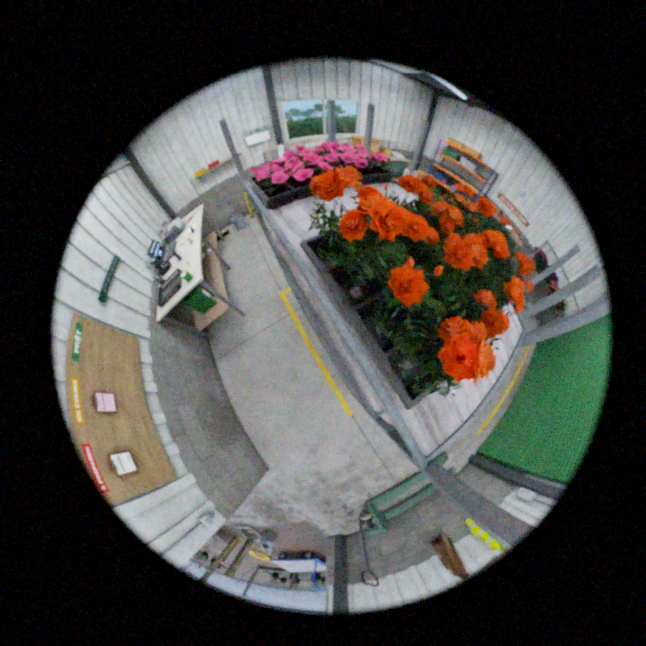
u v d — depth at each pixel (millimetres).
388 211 121
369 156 353
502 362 262
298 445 1519
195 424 930
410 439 225
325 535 1084
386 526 897
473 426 1463
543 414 641
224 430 1241
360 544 822
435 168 2167
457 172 1748
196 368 1342
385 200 125
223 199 1851
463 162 1238
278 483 1372
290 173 314
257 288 1992
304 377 1710
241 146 1050
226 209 2089
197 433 889
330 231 217
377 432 1543
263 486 1347
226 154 1048
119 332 450
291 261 826
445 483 141
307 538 1052
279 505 1263
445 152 1355
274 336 1826
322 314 745
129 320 596
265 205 401
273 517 1181
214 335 1845
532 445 520
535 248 1048
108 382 256
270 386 1687
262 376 1715
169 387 853
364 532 1048
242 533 951
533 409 896
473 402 246
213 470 766
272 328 1850
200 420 1017
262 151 1348
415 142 1696
